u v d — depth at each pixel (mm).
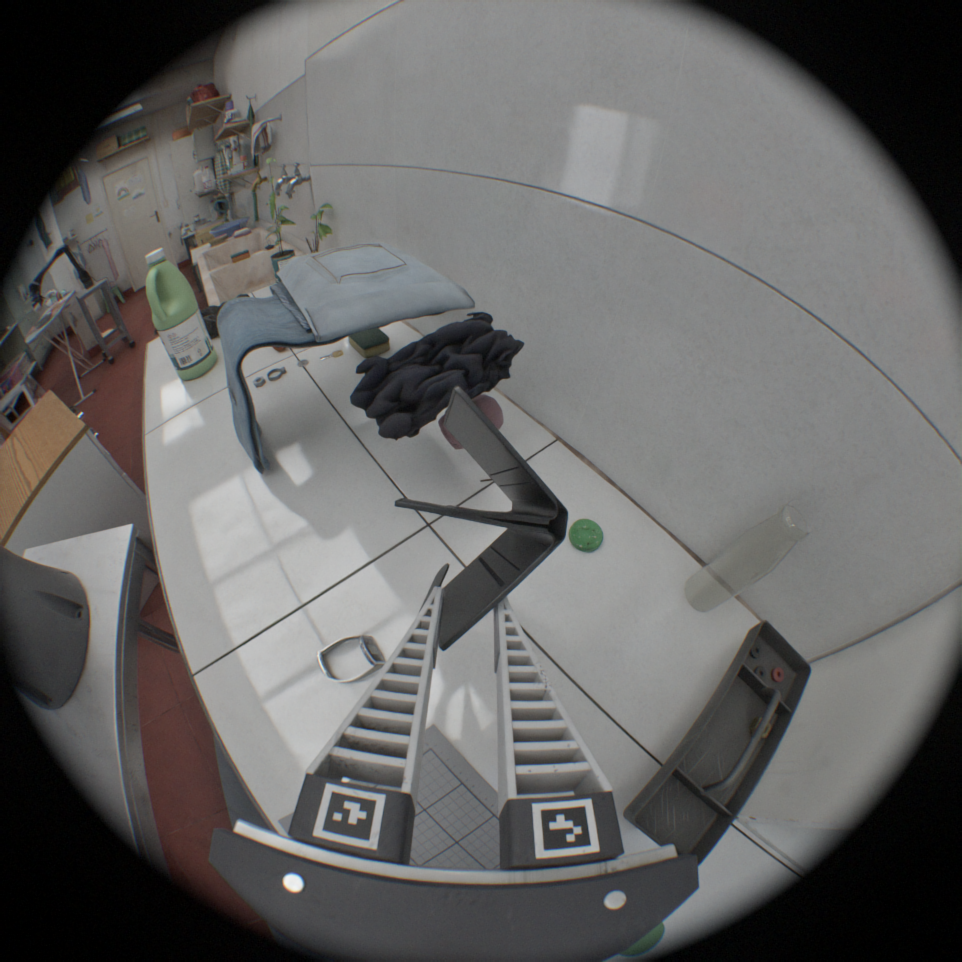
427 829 242
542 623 400
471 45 259
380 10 264
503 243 456
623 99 216
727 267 257
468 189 439
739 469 353
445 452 551
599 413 493
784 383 267
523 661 138
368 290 370
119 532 385
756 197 195
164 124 2010
